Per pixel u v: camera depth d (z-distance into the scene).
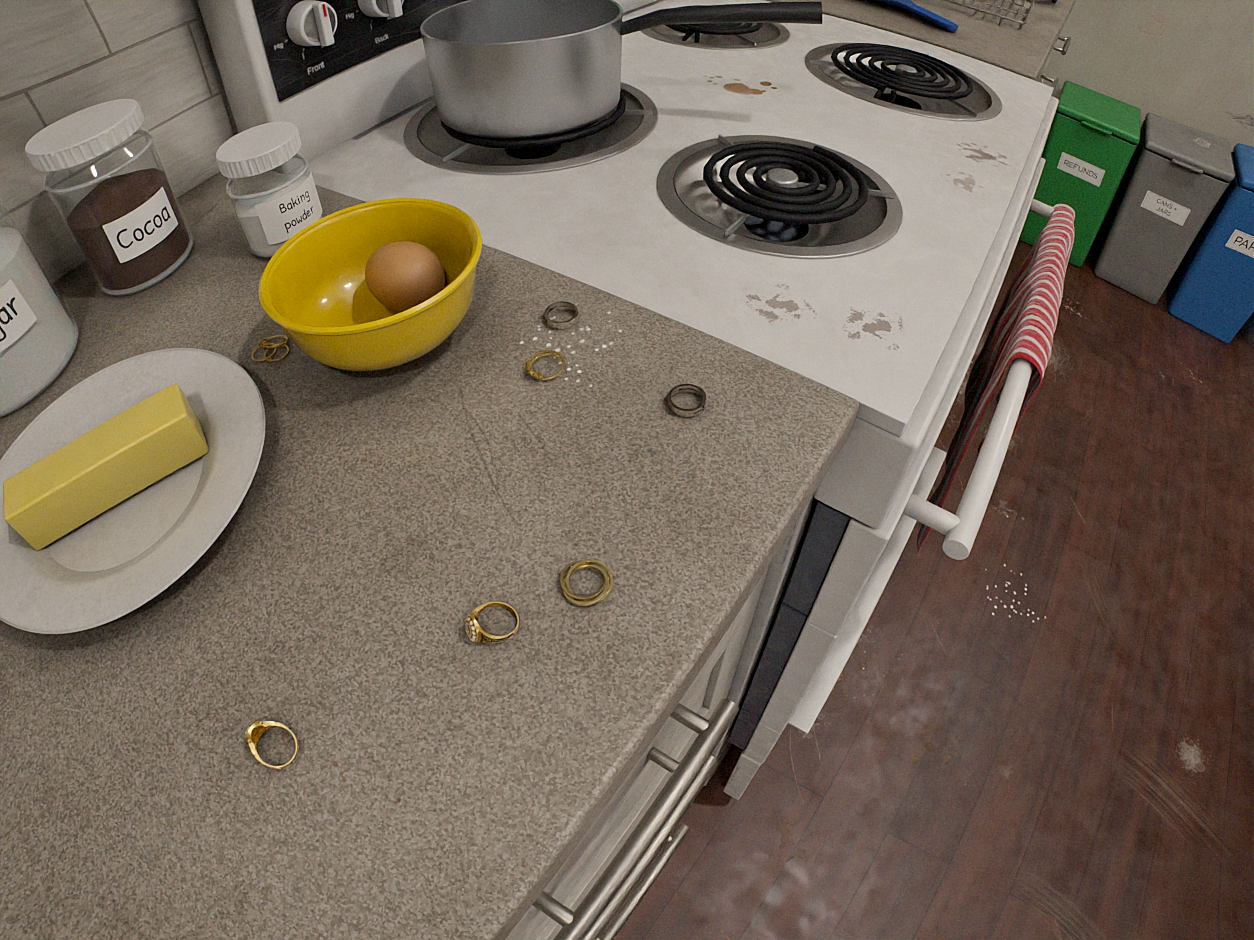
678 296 0.453
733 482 0.352
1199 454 1.548
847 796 1.097
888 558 1.090
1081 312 1.905
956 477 1.513
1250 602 1.267
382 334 0.349
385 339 0.353
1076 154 1.806
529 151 0.761
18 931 0.212
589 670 0.292
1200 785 1.033
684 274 0.468
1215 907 0.908
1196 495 1.463
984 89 0.725
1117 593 1.308
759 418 0.379
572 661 0.295
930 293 0.458
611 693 0.286
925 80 0.699
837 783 1.112
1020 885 0.968
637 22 0.542
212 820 0.246
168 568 0.302
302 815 0.251
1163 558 1.355
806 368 0.410
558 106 0.552
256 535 0.335
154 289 0.476
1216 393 1.696
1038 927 0.919
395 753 0.269
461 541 0.333
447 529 0.337
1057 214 0.800
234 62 0.508
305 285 0.408
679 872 1.031
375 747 0.270
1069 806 1.043
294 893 0.231
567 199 0.531
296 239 0.396
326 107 0.583
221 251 0.501
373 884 0.235
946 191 0.551
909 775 1.112
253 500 0.349
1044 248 0.756
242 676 0.288
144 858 0.233
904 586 1.346
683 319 0.438
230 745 0.267
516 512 0.343
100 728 0.267
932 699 1.197
